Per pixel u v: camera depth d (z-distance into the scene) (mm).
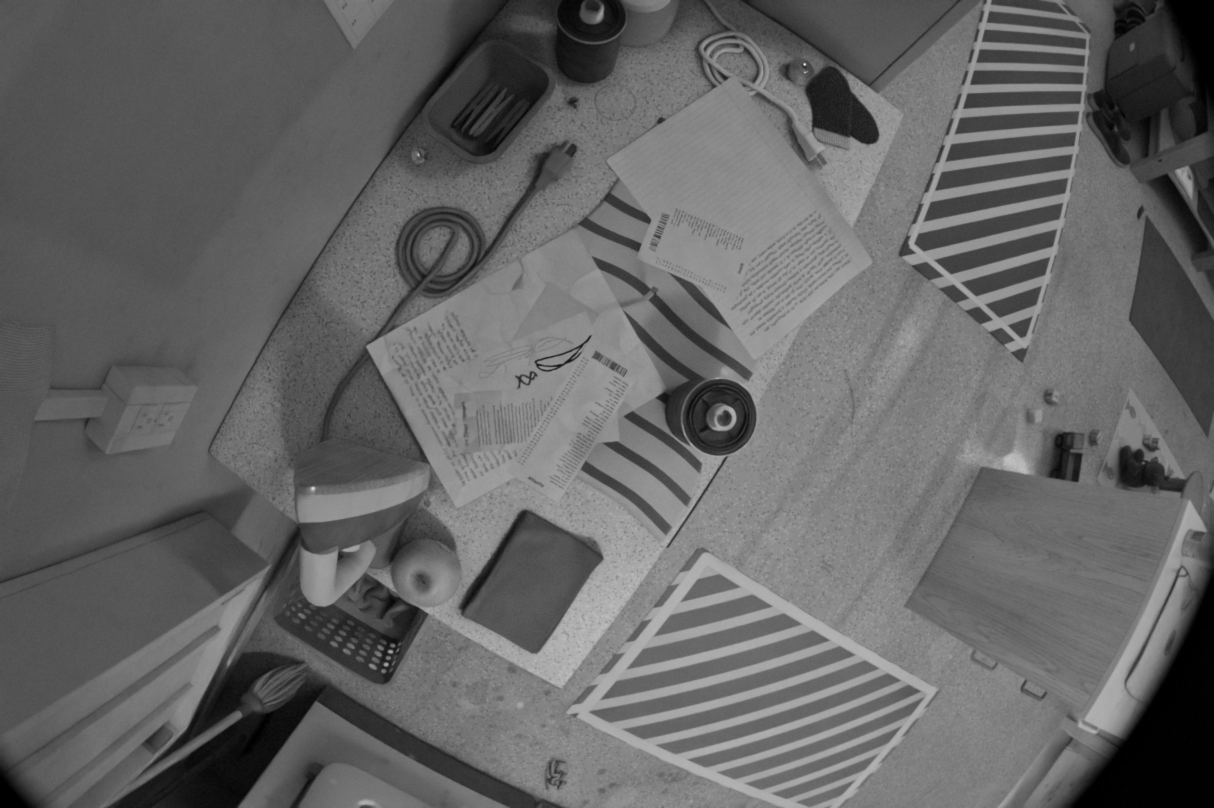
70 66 255
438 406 749
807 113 778
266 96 469
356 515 540
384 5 537
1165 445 1620
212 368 653
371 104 652
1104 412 1633
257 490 741
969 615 1287
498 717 1568
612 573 738
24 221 283
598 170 769
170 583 608
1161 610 701
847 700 1566
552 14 784
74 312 377
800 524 1609
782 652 1579
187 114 389
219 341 637
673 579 1599
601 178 769
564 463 744
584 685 1577
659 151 769
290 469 743
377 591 1540
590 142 772
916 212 1667
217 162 461
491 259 761
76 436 444
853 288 1652
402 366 751
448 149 770
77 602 450
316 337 754
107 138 322
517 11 784
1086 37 1733
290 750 1169
